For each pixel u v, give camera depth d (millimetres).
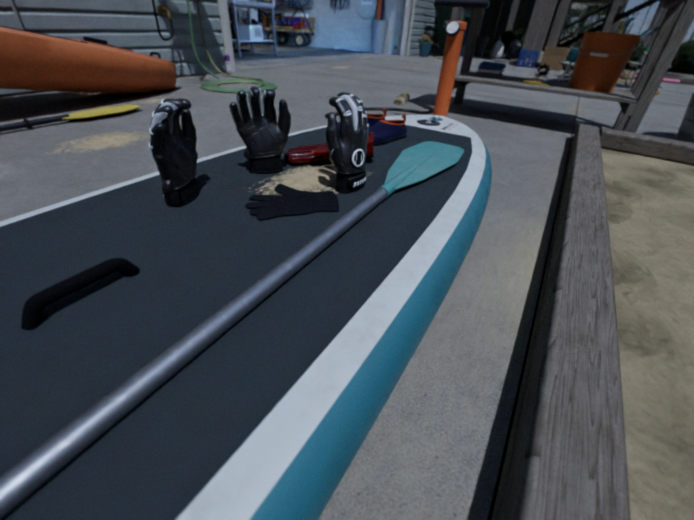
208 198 745
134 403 330
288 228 653
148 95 2449
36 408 335
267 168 871
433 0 7376
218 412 343
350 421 373
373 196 726
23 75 1694
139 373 344
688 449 483
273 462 312
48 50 1710
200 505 279
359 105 725
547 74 5359
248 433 327
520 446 431
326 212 715
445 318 686
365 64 5122
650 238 1008
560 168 1503
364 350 428
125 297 475
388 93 2964
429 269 583
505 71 5366
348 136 731
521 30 9302
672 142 1663
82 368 376
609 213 1140
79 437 293
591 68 1924
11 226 615
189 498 279
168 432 323
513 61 6682
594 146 1509
